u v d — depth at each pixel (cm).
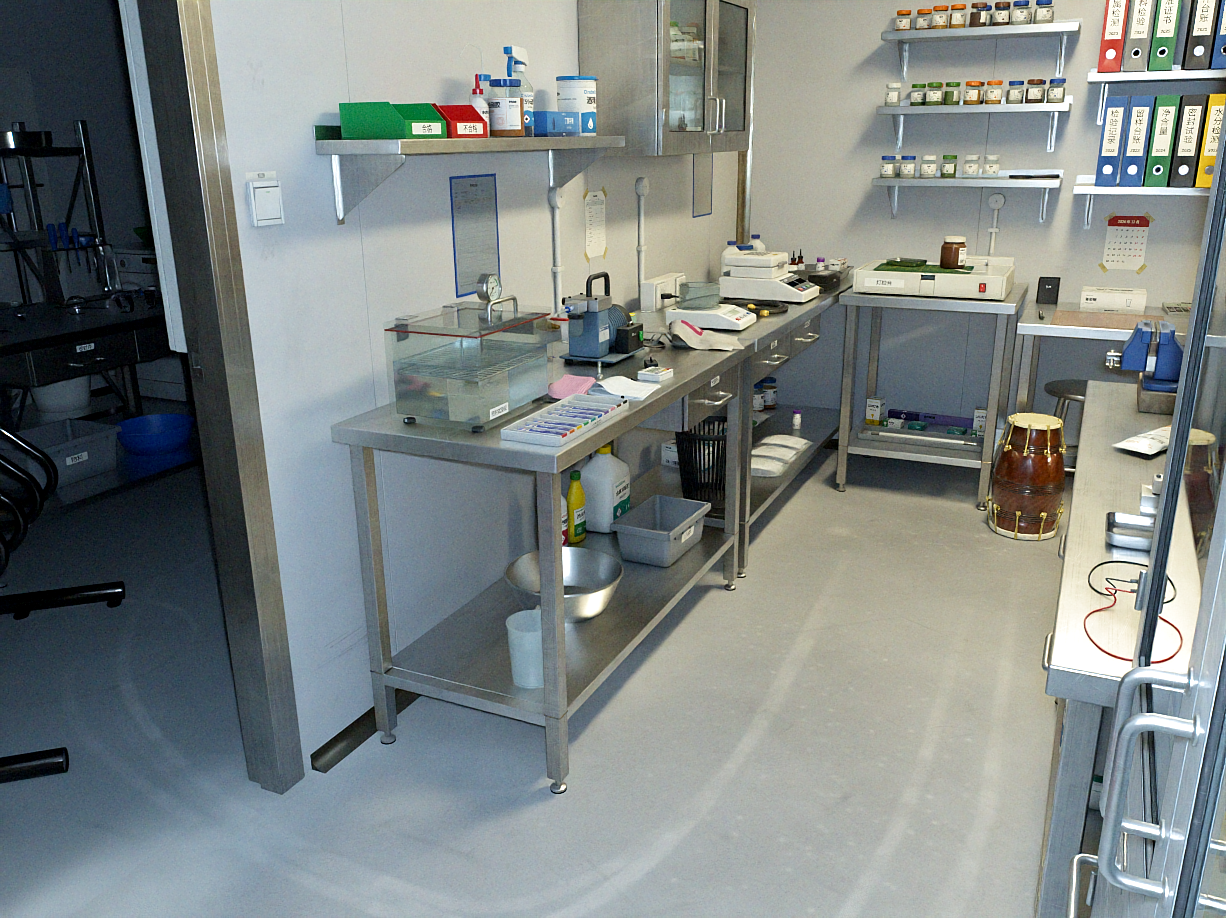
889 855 211.0
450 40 255.7
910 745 248.7
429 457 270.0
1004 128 415.1
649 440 406.6
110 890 203.7
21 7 530.0
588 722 260.0
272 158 206.8
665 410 277.6
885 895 200.0
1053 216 416.6
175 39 183.6
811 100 444.2
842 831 218.4
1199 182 366.9
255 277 206.6
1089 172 406.6
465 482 287.4
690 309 330.8
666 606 278.9
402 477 260.2
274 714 226.9
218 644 302.3
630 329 284.3
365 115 215.8
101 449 390.7
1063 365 431.2
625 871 207.3
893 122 417.2
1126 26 387.4
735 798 229.7
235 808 228.2
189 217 194.4
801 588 335.0
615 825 221.1
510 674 243.8
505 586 291.4
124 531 390.3
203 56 187.6
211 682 281.2
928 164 415.0
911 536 376.9
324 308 226.2
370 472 230.7
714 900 199.2
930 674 281.1
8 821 224.7
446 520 281.1
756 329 329.7
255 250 205.7
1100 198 407.6
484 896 200.9
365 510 232.0
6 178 529.0
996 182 401.9
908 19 411.0
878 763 241.8
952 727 256.0
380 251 241.2
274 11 202.4
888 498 416.2
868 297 394.2
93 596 327.3
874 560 356.2
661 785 234.5
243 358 205.6
